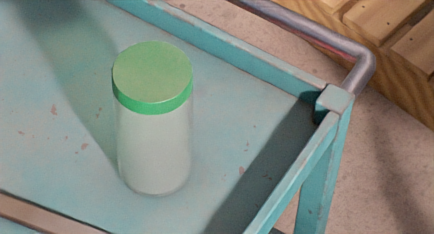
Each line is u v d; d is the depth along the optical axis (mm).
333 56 2165
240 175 1057
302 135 1087
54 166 1058
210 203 1038
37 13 1171
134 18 1171
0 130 1081
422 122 2085
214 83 1122
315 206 1208
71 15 1171
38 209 1018
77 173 1054
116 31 1159
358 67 1121
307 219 1238
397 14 2066
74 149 1070
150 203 1036
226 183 1052
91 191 1042
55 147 1071
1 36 1152
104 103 1104
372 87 2134
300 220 1248
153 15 1150
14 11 1172
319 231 1257
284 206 1028
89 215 1027
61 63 1132
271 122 1095
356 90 1106
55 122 1088
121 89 925
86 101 1105
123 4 1167
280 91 1118
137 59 945
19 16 1168
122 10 1177
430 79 2004
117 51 1143
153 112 928
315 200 1199
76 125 1087
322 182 1165
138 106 923
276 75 1104
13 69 1126
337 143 1108
